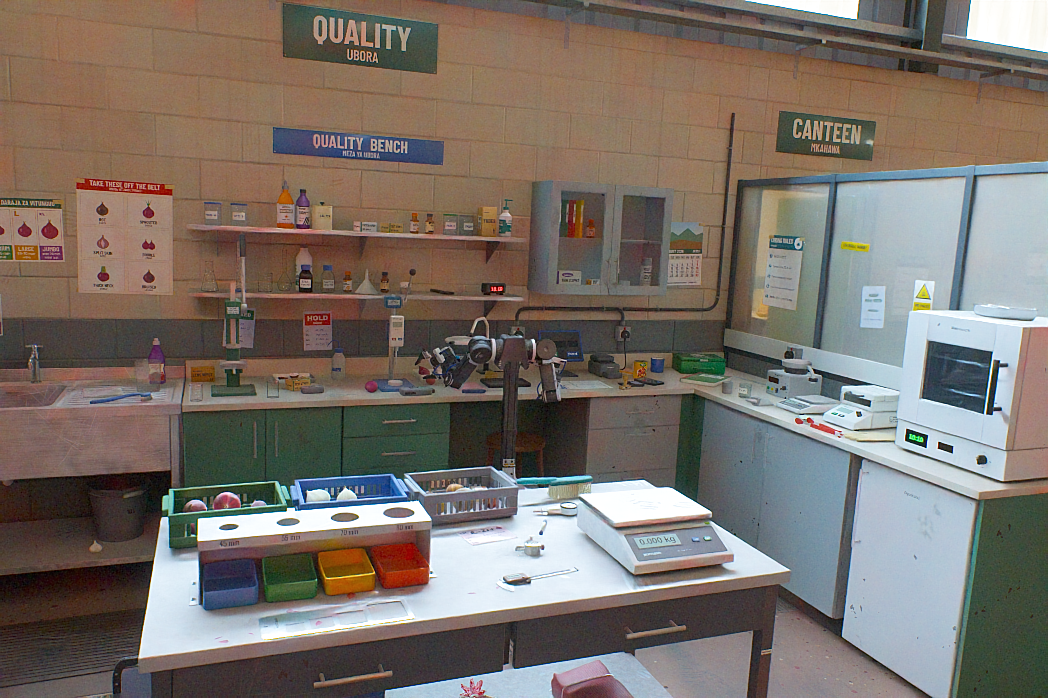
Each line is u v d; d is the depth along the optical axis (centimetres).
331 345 436.4
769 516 391.6
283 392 388.1
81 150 380.6
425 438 398.7
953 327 306.2
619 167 480.2
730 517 421.2
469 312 461.8
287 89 408.1
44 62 369.5
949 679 298.7
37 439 338.4
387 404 389.0
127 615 346.8
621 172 481.2
